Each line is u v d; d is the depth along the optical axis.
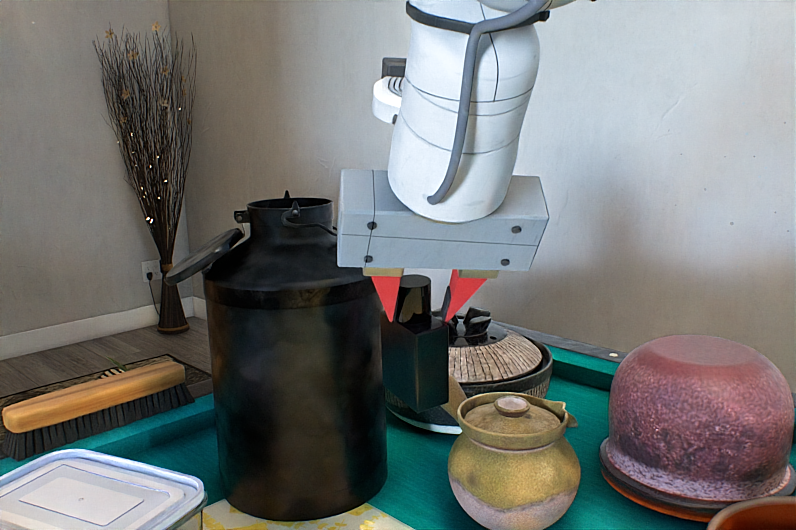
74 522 0.630
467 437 0.776
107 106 3.776
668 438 0.769
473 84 0.364
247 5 3.501
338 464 0.801
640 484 0.798
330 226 0.822
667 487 0.782
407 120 0.406
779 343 1.993
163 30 4.041
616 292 2.327
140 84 3.691
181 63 4.036
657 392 0.779
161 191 4.165
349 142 3.134
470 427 0.747
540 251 2.512
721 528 0.644
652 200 2.188
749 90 1.940
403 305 0.561
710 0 1.973
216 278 0.776
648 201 2.198
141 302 4.176
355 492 0.821
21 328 3.750
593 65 2.253
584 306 2.422
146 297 4.193
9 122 3.577
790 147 1.891
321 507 0.803
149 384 0.981
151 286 4.204
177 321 4.068
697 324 2.151
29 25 3.578
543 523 0.744
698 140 2.059
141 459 0.960
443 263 0.496
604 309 2.369
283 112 3.437
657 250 2.203
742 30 1.928
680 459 0.766
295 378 0.766
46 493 0.677
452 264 0.498
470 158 0.401
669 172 2.136
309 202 0.870
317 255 0.781
